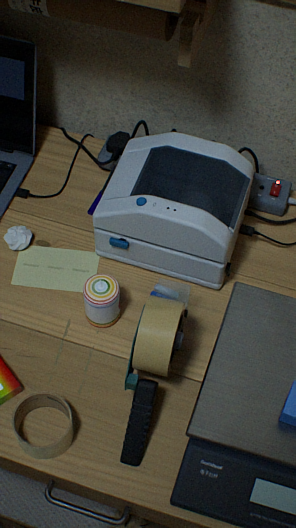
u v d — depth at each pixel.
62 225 1.206
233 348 1.001
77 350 1.078
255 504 0.916
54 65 1.253
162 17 0.923
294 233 1.206
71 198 1.238
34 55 1.146
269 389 0.968
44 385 1.046
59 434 1.004
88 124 1.351
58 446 0.959
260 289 1.056
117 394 1.040
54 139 1.314
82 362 1.068
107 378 1.054
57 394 1.038
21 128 1.243
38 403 1.012
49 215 1.217
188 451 0.939
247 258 1.176
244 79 1.142
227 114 1.216
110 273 1.155
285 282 1.152
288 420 0.931
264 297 1.048
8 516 1.535
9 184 1.237
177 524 1.047
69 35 1.185
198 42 0.971
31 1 0.964
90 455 0.988
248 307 1.038
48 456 0.974
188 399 1.038
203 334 1.098
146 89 1.230
